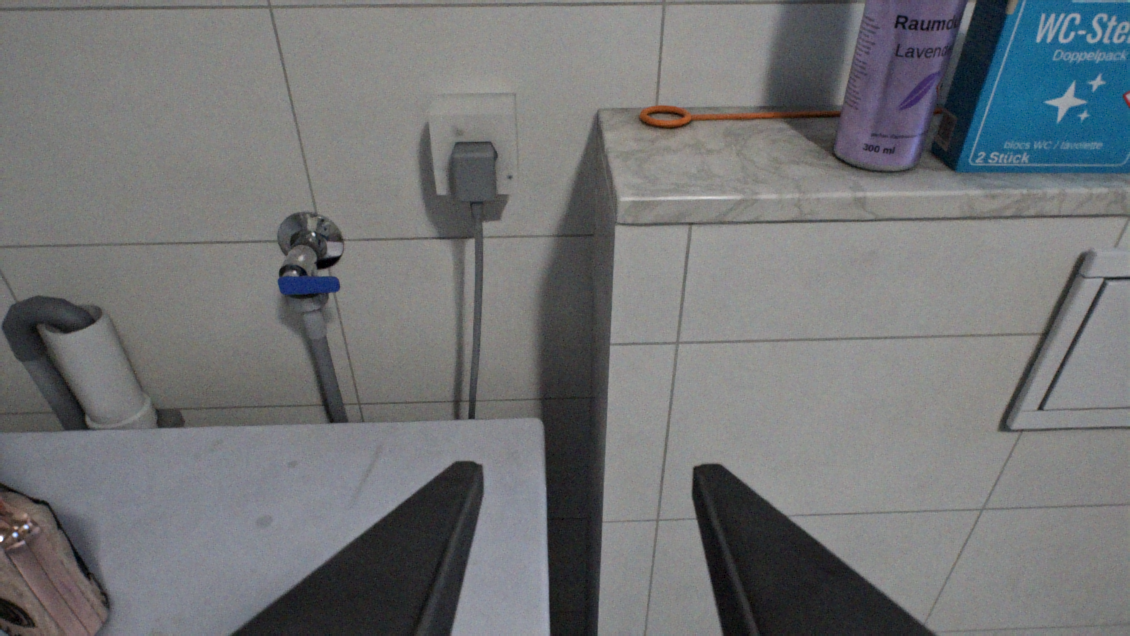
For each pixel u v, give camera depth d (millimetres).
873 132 478
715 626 755
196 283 683
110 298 689
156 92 579
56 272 670
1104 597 754
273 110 591
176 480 622
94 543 569
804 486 633
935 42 441
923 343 545
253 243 661
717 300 514
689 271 499
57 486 617
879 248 494
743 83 594
